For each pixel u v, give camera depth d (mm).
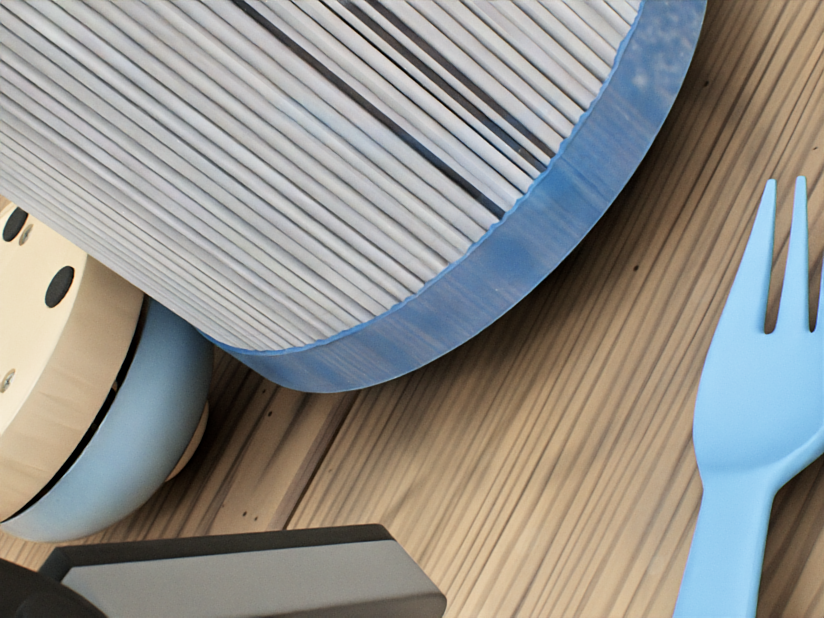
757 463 294
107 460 391
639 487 327
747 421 307
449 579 348
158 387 393
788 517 300
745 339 316
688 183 360
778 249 334
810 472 302
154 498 430
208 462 422
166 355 395
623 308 354
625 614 314
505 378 367
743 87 363
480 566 344
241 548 122
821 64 352
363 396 396
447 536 355
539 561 334
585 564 326
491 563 343
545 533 337
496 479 354
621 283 358
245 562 121
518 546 340
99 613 105
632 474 330
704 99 370
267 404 418
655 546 317
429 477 367
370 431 388
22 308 399
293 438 405
